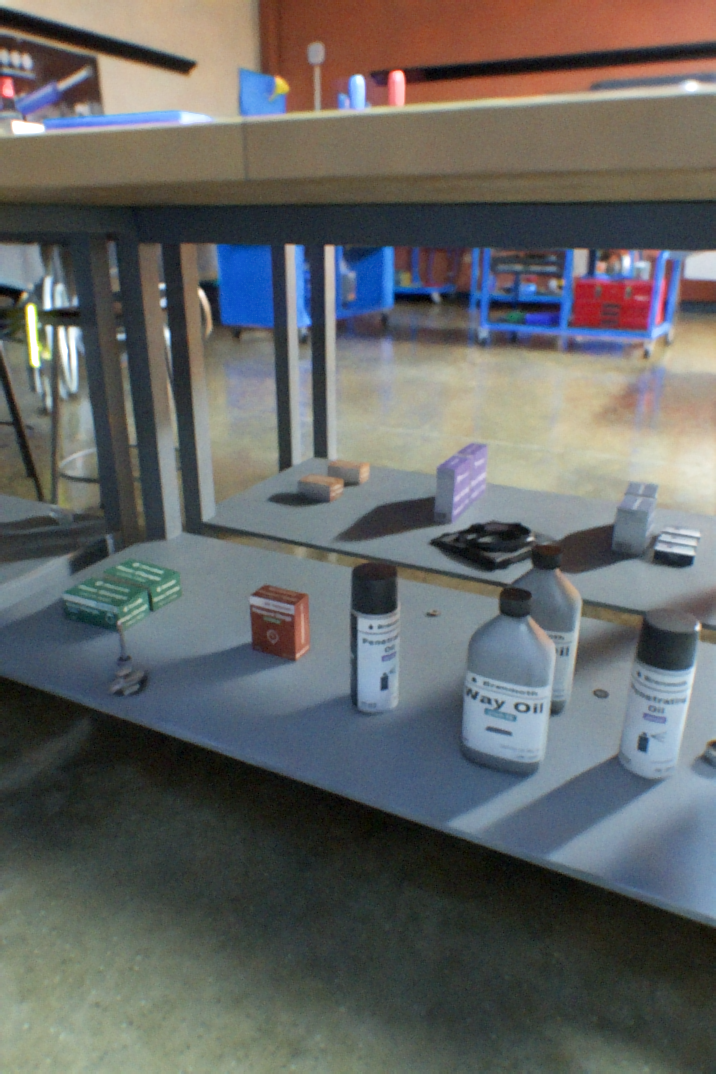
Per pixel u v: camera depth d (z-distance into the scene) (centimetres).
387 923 98.1
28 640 122.4
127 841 111.1
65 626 126.7
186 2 803.6
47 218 122.4
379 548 157.8
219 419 353.3
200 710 104.9
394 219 117.6
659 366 490.7
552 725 101.9
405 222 117.0
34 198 93.5
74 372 406.0
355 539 162.3
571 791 90.0
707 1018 86.5
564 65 789.9
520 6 792.7
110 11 719.4
